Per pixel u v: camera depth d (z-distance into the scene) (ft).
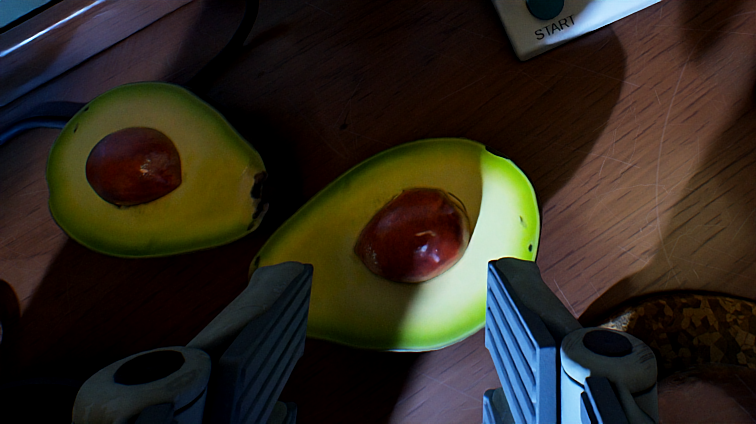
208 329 0.260
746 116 0.642
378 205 0.550
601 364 0.230
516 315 0.300
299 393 0.588
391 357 0.589
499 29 0.749
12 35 0.745
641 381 0.225
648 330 0.538
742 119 0.641
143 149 0.589
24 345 0.660
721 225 0.594
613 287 0.584
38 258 0.708
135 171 0.574
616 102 0.675
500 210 0.528
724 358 0.517
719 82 0.665
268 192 0.589
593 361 0.233
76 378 0.572
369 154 0.698
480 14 0.764
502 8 0.673
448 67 0.735
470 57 0.737
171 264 0.676
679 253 0.589
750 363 0.512
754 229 0.587
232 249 0.672
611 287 0.585
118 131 0.614
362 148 0.703
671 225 0.602
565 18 0.679
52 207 0.607
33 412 0.583
